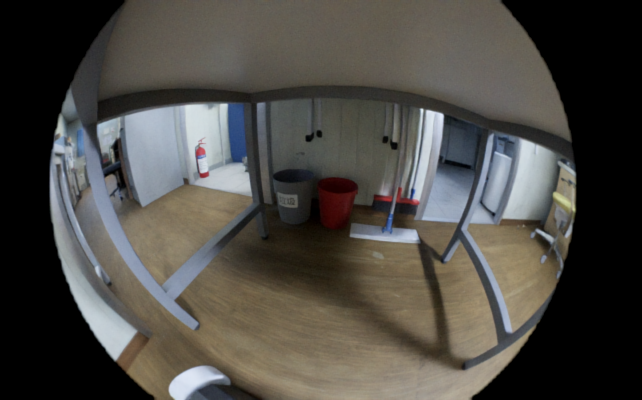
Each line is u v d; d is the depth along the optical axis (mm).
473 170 2396
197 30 78
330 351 307
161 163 1147
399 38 116
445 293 415
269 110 942
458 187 1474
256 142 628
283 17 98
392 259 662
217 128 1902
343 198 796
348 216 882
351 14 90
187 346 215
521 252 334
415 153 803
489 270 249
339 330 378
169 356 133
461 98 252
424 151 781
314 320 418
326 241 807
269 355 283
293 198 855
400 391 113
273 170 1100
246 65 231
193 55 130
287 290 534
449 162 2612
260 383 180
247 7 70
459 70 128
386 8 67
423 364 179
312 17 101
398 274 575
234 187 1421
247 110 558
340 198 794
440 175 1878
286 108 913
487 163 357
